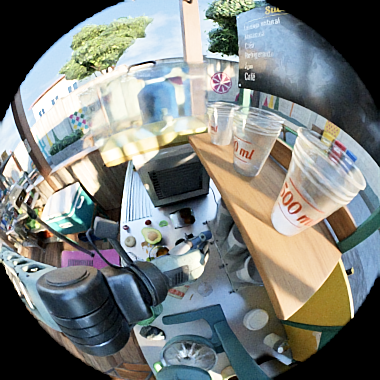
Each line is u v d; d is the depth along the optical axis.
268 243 0.138
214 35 1.799
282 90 0.146
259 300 0.315
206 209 0.626
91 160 1.053
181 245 0.176
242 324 0.256
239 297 0.341
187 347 0.119
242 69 0.207
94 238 1.282
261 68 0.155
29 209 0.209
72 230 0.979
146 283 0.100
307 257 0.110
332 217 0.125
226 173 0.231
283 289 0.092
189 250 0.175
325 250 0.106
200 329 0.262
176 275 0.137
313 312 0.102
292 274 0.102
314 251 0.112
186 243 0.183
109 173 1.261
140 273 0.107
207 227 0.561
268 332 0.197
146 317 0.078
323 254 0.103
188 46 0.536
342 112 0.055
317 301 0.109
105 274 0.083
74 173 1.049
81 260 0.608
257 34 0.085
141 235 0.543
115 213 1.643
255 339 0.189
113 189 1.444
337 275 0.084
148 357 0.141
